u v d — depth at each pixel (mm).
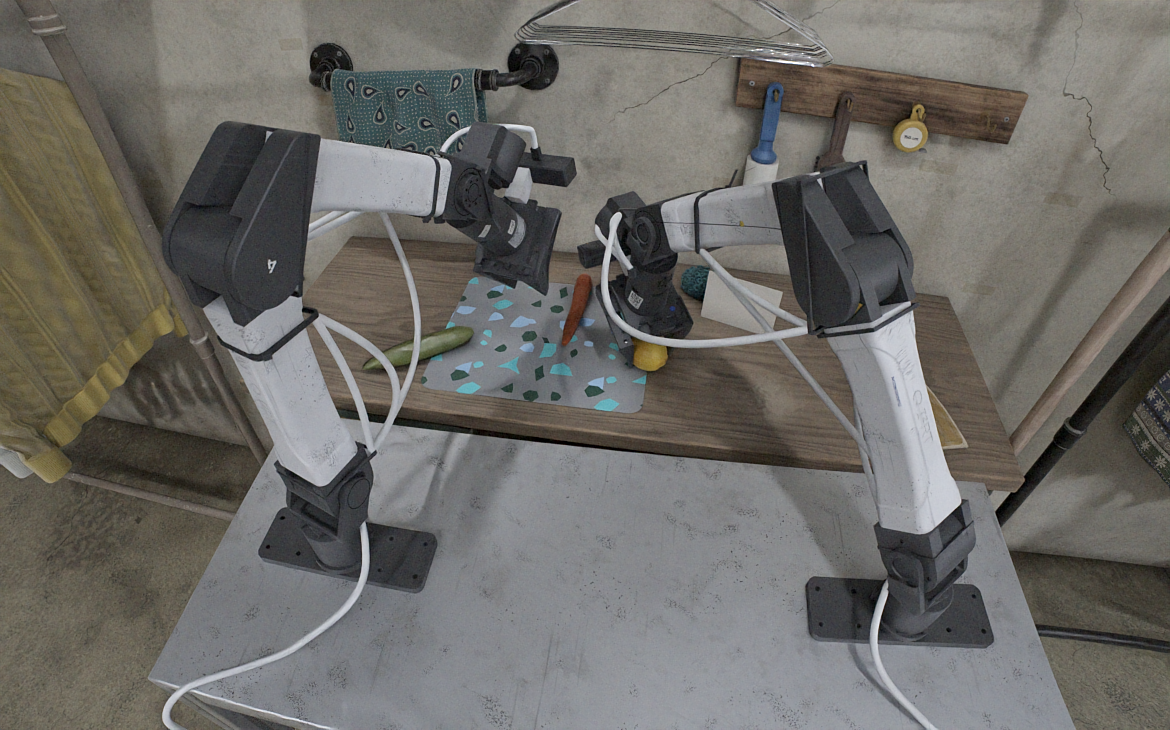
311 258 1278
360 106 904
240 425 1168
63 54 671
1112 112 787
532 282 751
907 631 551
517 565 646
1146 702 1244
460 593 621
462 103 887
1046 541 1497
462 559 651
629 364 887
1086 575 1480
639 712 531
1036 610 1416
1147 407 963
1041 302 1025
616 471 737
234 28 943
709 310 998
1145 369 1072
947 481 496
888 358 473
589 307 1028
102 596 1461
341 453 548
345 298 1059
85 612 1425
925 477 486
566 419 850
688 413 856
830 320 482
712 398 876
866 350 480
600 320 1003
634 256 738
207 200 391
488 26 891
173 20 945
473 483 725
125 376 1167
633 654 573
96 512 1658
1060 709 508
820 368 920
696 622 596
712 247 631
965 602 583
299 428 498
